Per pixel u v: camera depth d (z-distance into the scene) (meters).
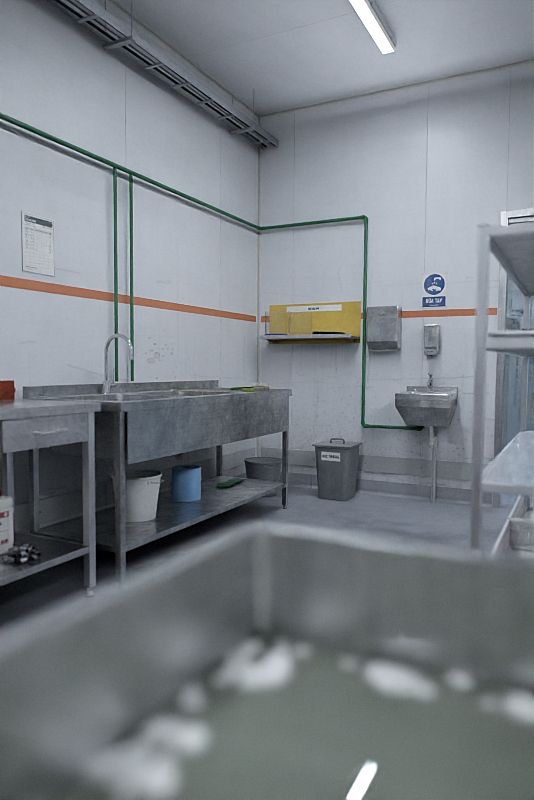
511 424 6.598
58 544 2.816
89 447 2.770
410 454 4.950
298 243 5.312
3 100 3.060
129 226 3.936
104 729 0.551
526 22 3.921
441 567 0.699
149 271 4.132
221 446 4.807
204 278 4.734
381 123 4.924
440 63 4.458
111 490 3.857
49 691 0.491
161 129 4.197
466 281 4.682
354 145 5.036
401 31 4.036
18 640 0.468
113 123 3.772
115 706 0.564
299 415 5.390
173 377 4.416
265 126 5.402
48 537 2.947
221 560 0.725
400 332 4.890
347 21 3.923
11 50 3.092
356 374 5.128
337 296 5.171
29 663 0.472
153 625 0.611
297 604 0.787
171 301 4.364
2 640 0.468
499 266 4.564
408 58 4.389
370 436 5.098
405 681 0.675
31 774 0.478
